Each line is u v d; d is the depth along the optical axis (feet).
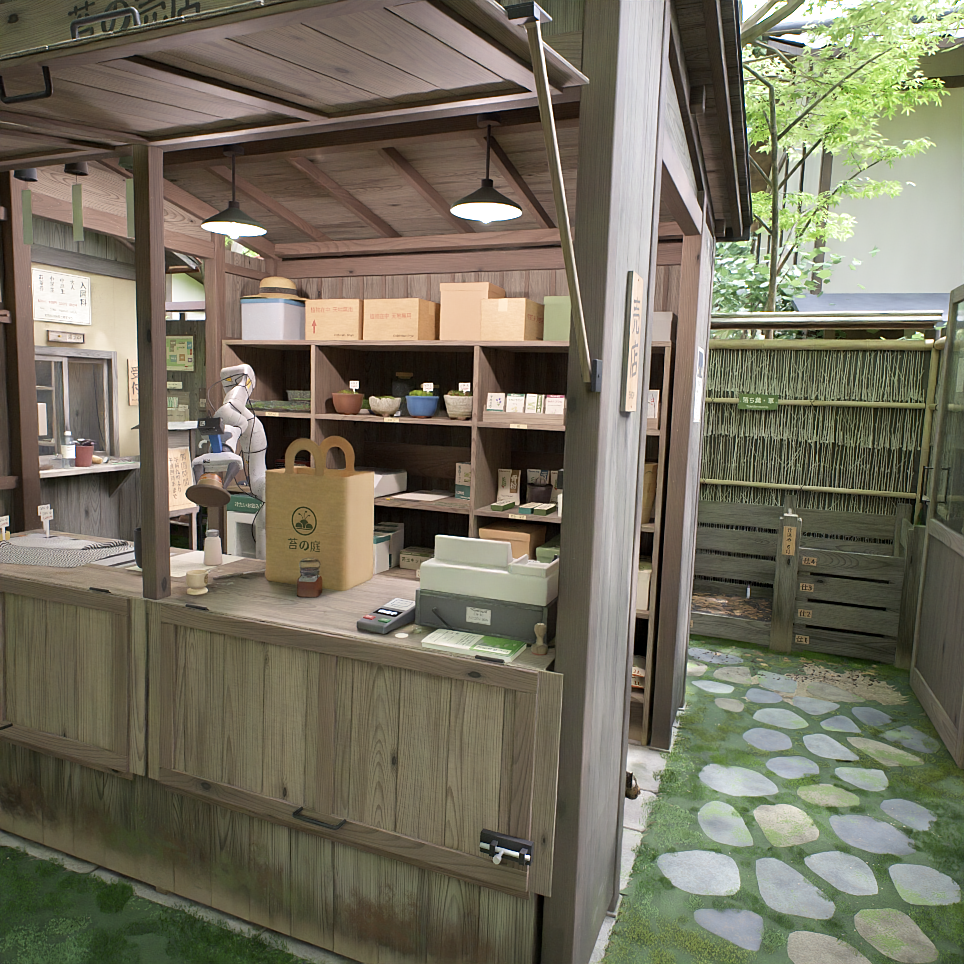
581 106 4.545
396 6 2.906
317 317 11.768
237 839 6.236
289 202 11.543
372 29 3.291
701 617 14.349
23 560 7.546
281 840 6.051
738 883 7.109
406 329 11.179
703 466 16.477
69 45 3.356
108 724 6.588
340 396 11.250
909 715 11.107
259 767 5.961
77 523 14.852
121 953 5.991
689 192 7.725
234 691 6.010
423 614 5.792
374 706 5.510
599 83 4.490
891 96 12.765
